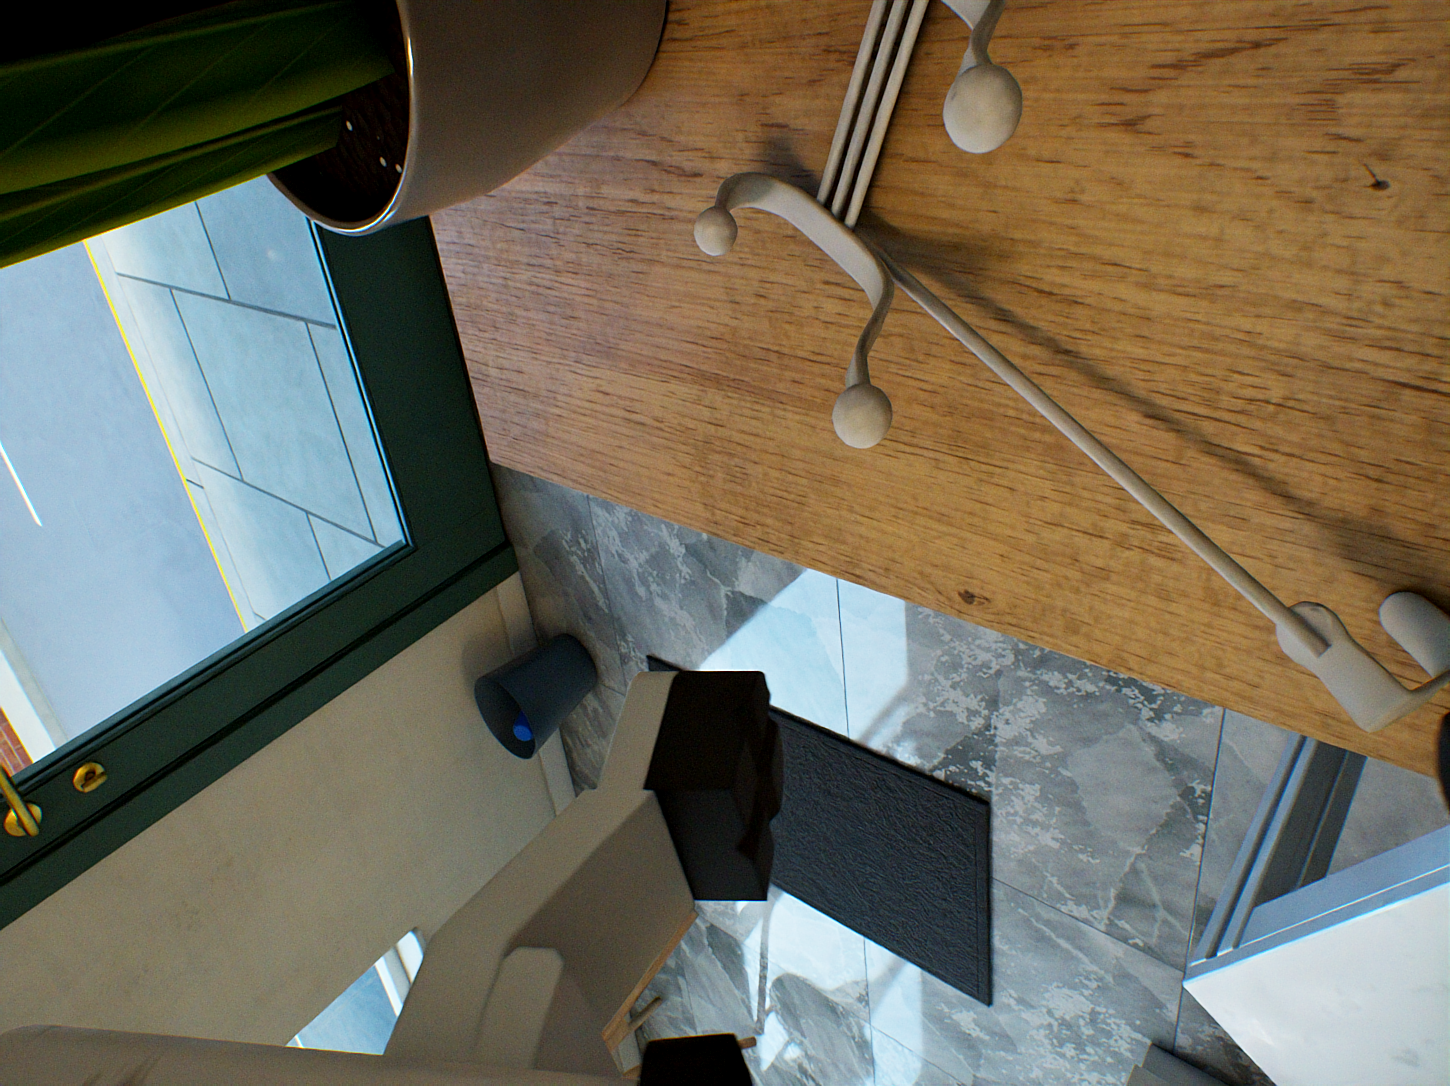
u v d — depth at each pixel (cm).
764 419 47.2
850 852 196.0
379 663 208.2
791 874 213.2
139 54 28.4
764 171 41.1
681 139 43.1
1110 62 31.0
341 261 184.0
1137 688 137.5
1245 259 31.0
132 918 180.8
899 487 43.7
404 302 195.8
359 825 215.1
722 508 51.9
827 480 46.3
